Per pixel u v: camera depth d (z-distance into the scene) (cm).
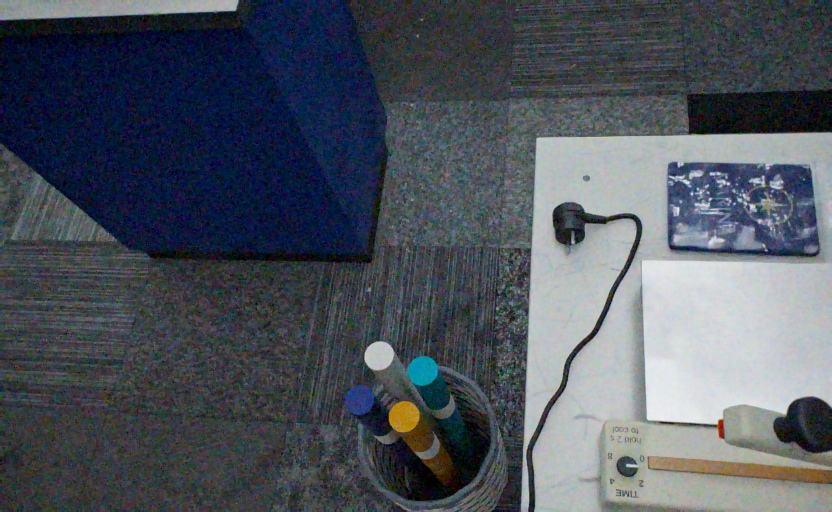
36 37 118.2
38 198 220.3
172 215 172.9
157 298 197.3
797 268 72.4
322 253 184.1
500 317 178.1
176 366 187.1
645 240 83.3
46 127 142.8
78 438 182.6
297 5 131.4
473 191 195.8
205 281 197.2
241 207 165.4
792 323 70.0
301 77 134.1
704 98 196.7
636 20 212.7
